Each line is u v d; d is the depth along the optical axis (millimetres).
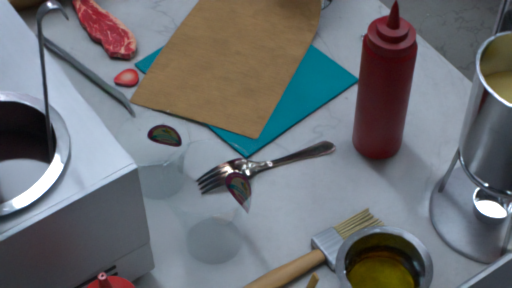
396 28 858
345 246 885
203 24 1110
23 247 764
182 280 927
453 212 959
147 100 1048
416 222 959
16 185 816
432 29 2393
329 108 1042
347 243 887
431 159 1002
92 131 798
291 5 1105
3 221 750
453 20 2413
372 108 933
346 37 1102
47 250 787
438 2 2451
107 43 1087
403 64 875
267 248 945
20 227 747
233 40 1094
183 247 947
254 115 1030
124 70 1072
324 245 930
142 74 1074
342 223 947
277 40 1093
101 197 778
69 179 771
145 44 1101
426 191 980
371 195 978
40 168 825
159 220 965
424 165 998
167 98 1047
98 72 1078
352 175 992
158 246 948
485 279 722
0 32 869
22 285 803
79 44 1104
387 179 989
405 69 883
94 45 1103
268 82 1057
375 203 972
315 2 1091
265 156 1007
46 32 1118
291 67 1068
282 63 1072
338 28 1111
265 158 1005
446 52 2348
